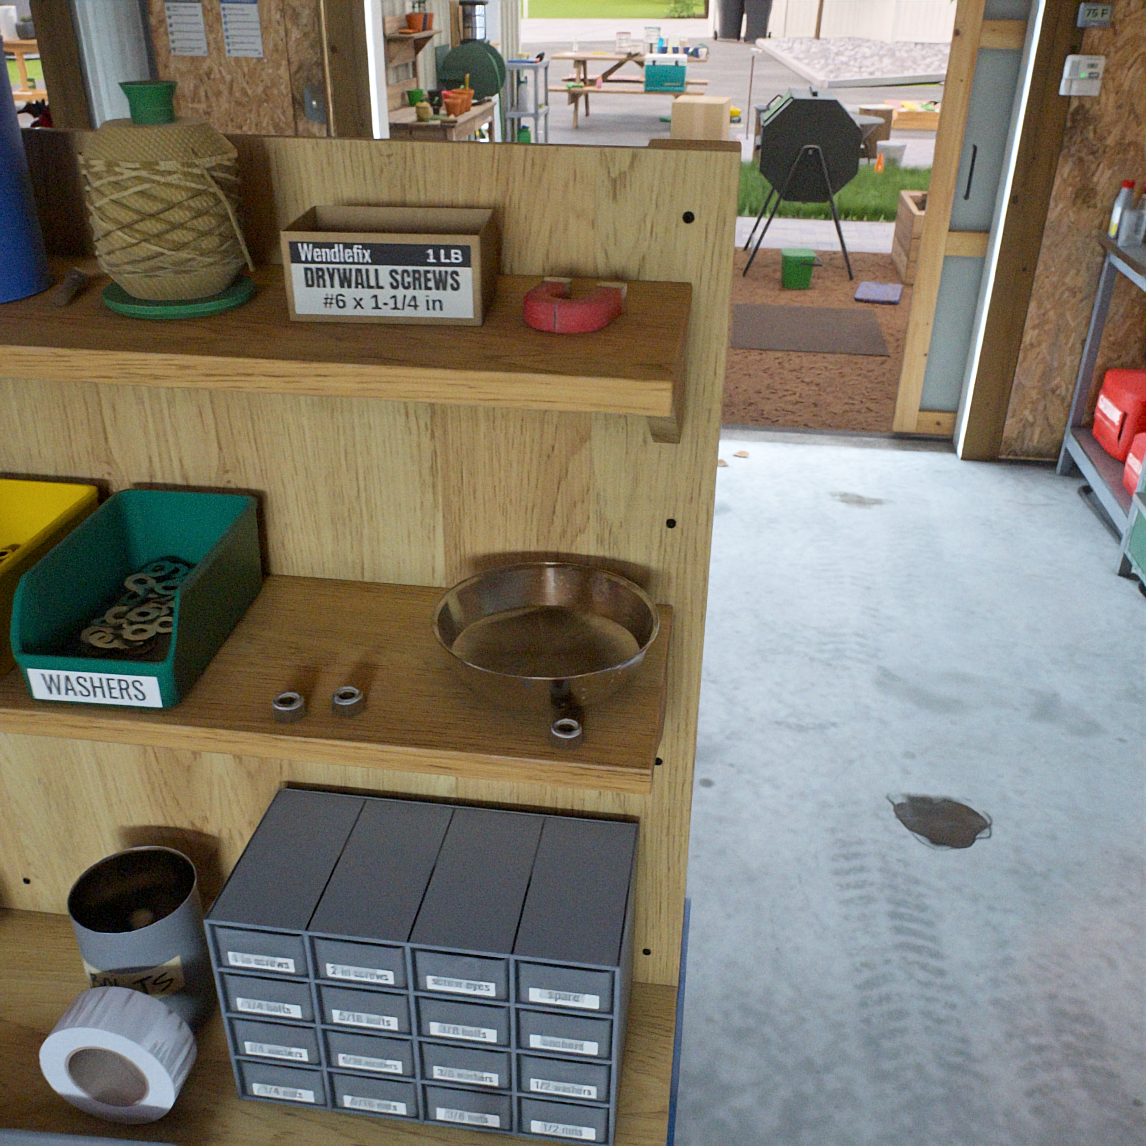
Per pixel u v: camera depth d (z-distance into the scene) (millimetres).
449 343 608
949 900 2372
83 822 1039
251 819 1008
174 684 712
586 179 710
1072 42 3753
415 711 722
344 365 577
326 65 4033
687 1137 1889
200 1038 979
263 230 754
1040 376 4282
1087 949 2258
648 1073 953
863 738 2865
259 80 4161
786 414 4909
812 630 3326
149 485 860
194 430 832
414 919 834
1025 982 2183
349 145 720
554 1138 895
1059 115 3860
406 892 858
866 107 11182
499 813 939
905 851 2502
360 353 592
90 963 927
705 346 749
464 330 630
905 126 13400
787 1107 1940
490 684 700
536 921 834
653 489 803
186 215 621
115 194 612
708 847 2507
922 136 12853
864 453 4530
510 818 933
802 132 6650
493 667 746
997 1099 1957
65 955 1059
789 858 2479
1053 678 3114
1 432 856
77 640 759
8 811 1046
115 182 610
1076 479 4321
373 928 826
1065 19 3725
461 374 570
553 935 822
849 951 2247
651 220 716
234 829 1016
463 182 721
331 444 822
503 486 818
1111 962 2229
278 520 858
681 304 682
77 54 3781
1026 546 3819
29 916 1101
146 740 714
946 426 4638
